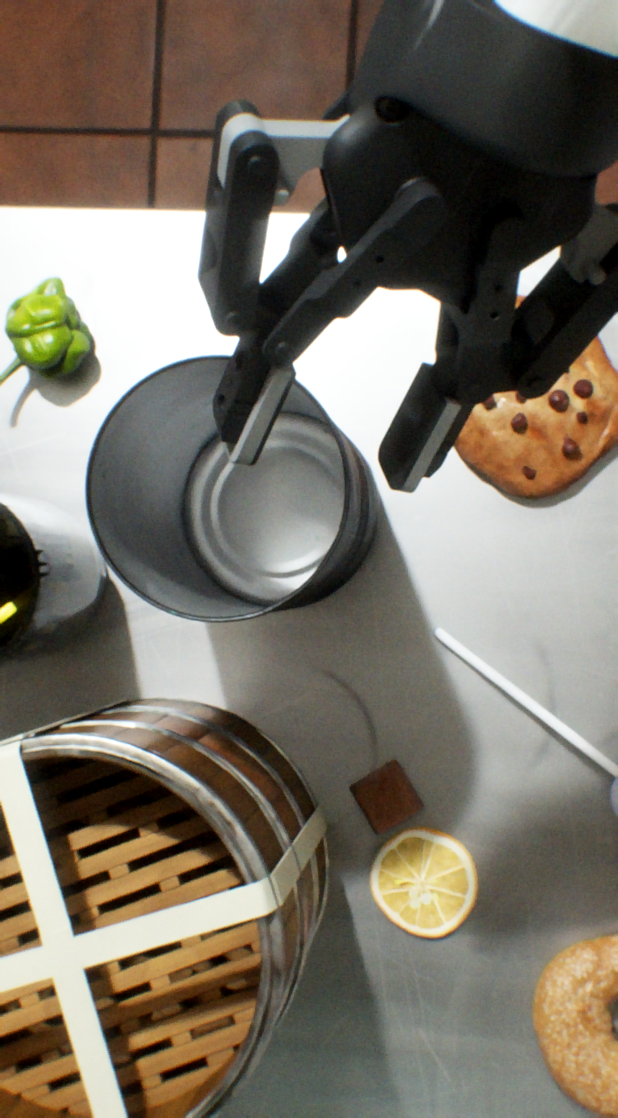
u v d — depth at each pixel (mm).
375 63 419
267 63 1698
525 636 792
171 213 814
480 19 392
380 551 800
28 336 782
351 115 425
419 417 502
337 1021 801
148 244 815
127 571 626
